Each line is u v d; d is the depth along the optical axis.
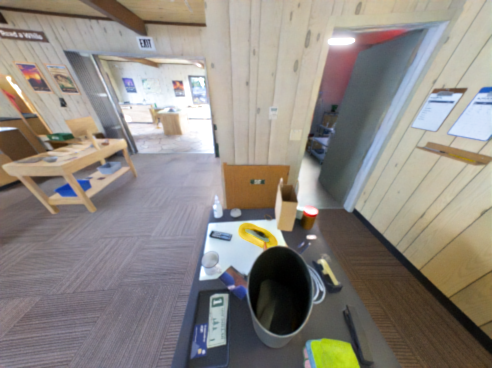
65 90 3.760
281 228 1.051
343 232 2.092
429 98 1.479
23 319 1.366
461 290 1.332
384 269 1.688
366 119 2.042
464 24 1.309
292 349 0.592
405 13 1.306
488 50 1.191
